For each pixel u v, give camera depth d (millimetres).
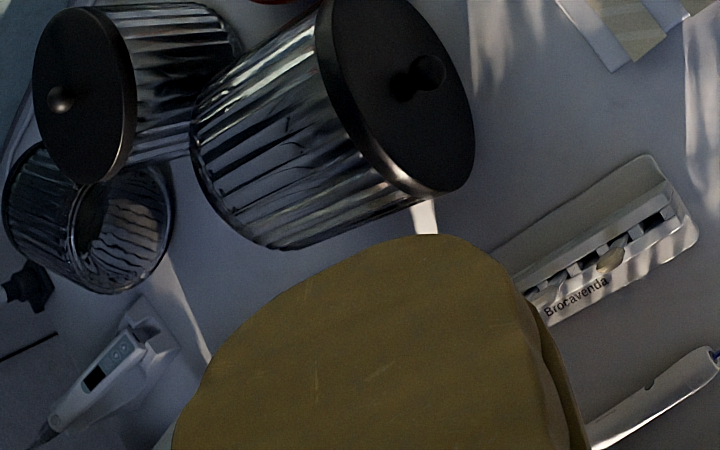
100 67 281
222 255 417
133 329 472
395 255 144
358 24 230
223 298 430
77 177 319
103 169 302
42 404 1395
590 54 254
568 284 261
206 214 414
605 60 247
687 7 216
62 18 290
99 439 1464
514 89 278
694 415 272
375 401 113
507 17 269
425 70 239
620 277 271
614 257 217
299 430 118
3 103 495
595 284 279
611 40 243
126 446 593
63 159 322
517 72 275
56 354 1490
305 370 131
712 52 224
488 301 115
